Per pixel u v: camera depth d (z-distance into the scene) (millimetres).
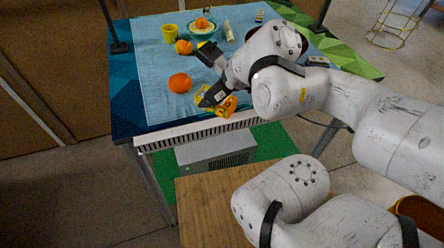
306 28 889
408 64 2216
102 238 1190
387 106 213
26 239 1184
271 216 288
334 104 347
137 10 1053
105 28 1067
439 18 2857
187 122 572
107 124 1536
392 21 2792
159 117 581
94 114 1434
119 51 755
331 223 265
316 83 329
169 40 787
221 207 624
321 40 833
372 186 1393
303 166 354
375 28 2674
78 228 1221
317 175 348
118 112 592
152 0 1041
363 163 237
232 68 400
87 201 1316
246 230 335
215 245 563
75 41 1067
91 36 1073
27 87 1152
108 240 1185
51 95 1237
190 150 1037
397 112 205
